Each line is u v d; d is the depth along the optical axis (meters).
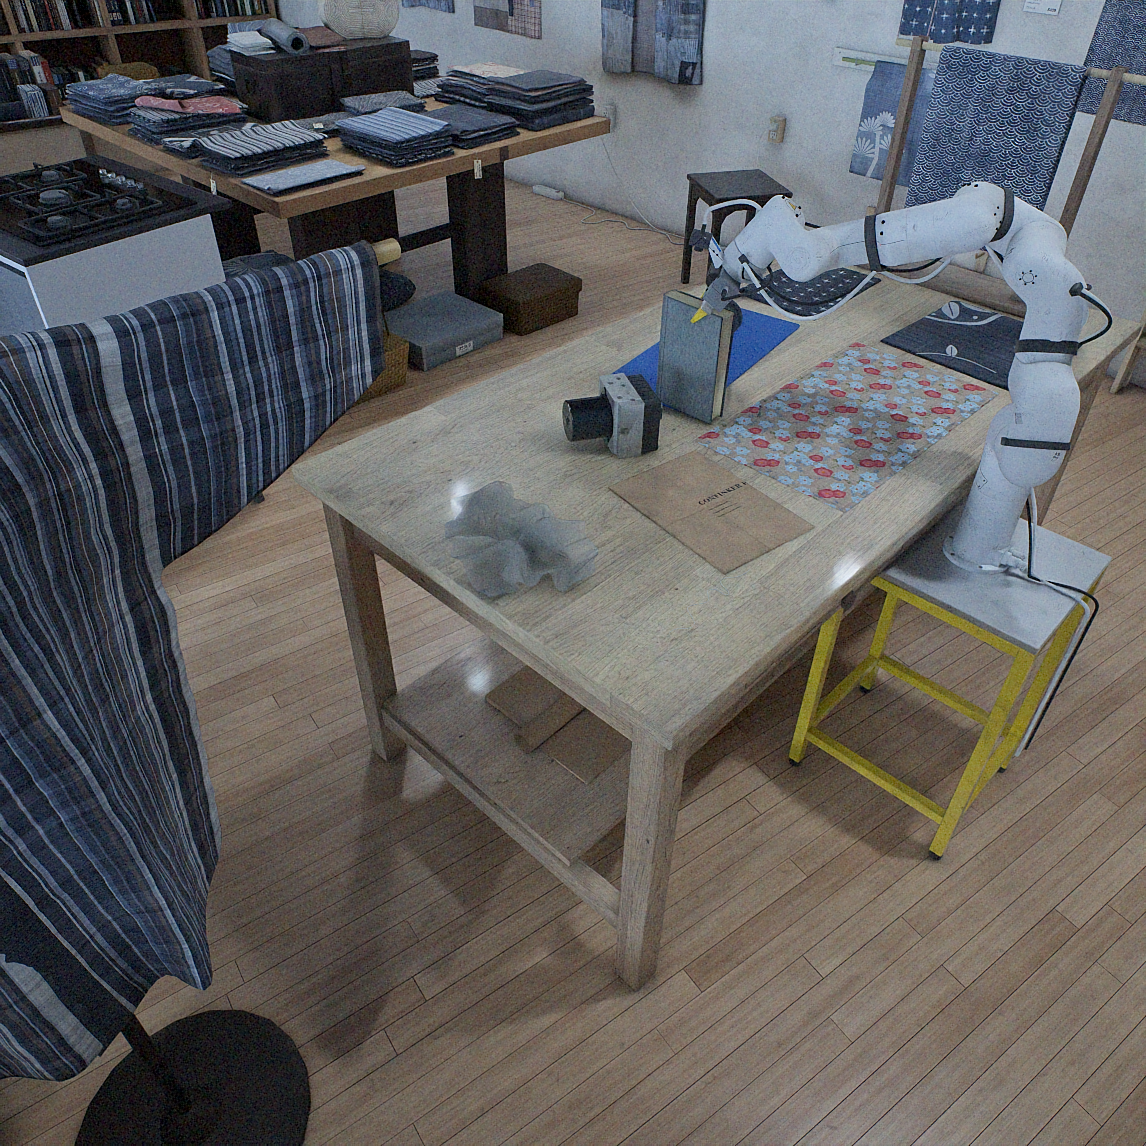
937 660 2.424
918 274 2.361
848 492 1.614
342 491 1.591
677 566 1.446
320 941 1.789
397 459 1.673
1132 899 1.890
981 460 1.623
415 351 3.605
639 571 1.435
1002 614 1.606
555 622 1.340
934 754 2.178
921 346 2.065
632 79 4.664
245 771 2.104
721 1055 1.636
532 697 2.007
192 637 2.442
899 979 1.750
